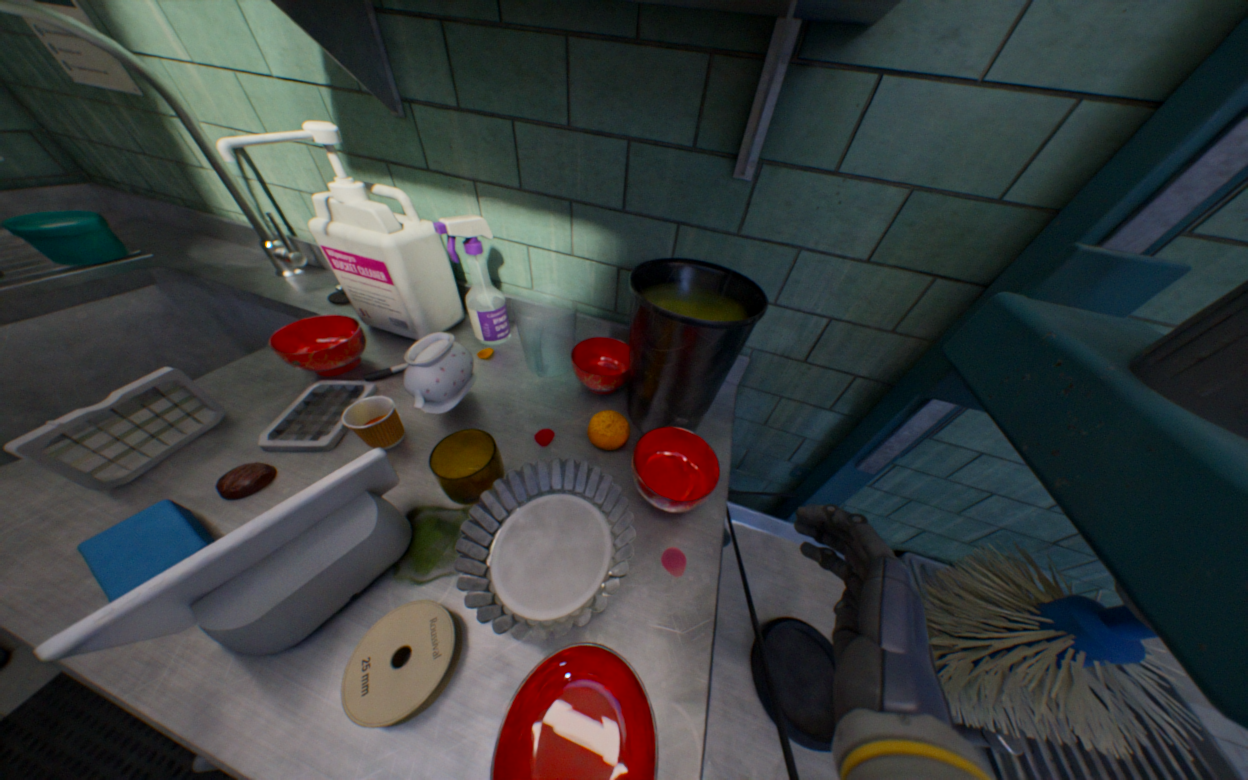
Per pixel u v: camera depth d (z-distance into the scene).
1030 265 0.393
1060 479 0.270
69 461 0.410
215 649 0.299
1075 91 0.328
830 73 0.371
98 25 0.612
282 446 0.445
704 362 0.400
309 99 0.580
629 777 0.253
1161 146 0.301
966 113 0.359
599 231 0.573
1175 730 0.671
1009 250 0.422
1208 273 0.381
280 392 0.529
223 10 0.527
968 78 0.344
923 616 0.185
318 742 0.266
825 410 0.671
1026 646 0.303
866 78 0.365
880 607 0.174
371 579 0.339
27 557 0.333
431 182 0.611
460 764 0.265
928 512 0.769
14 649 0.863
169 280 0.788
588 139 0.487
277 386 0.538
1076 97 0.332
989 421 0.579
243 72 0.588
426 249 0.584
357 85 0.539
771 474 0.854
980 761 0.125
